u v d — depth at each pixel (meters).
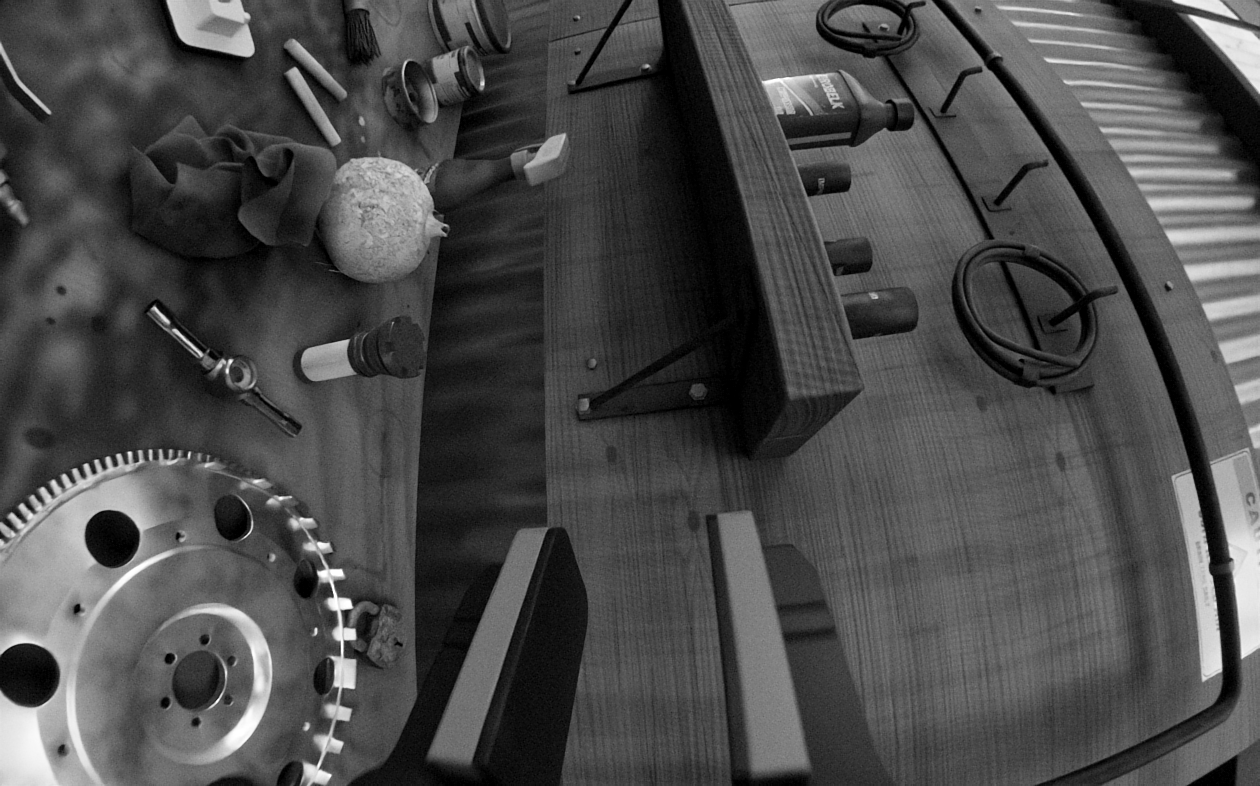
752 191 0.269
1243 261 0.450
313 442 0.348
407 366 0.327
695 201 0.555
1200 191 0.509
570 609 0.065
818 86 0.405
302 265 0.356
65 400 0.157
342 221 0.340
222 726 0.188
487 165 0.485
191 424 0.238
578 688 0.389
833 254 0.356
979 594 0.343
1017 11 0.745
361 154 0.446
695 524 0.423
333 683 0.284
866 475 0.405
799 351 0.229
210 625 0.205
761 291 0.247
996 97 0.526
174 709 0.164
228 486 0.242
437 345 0.722
